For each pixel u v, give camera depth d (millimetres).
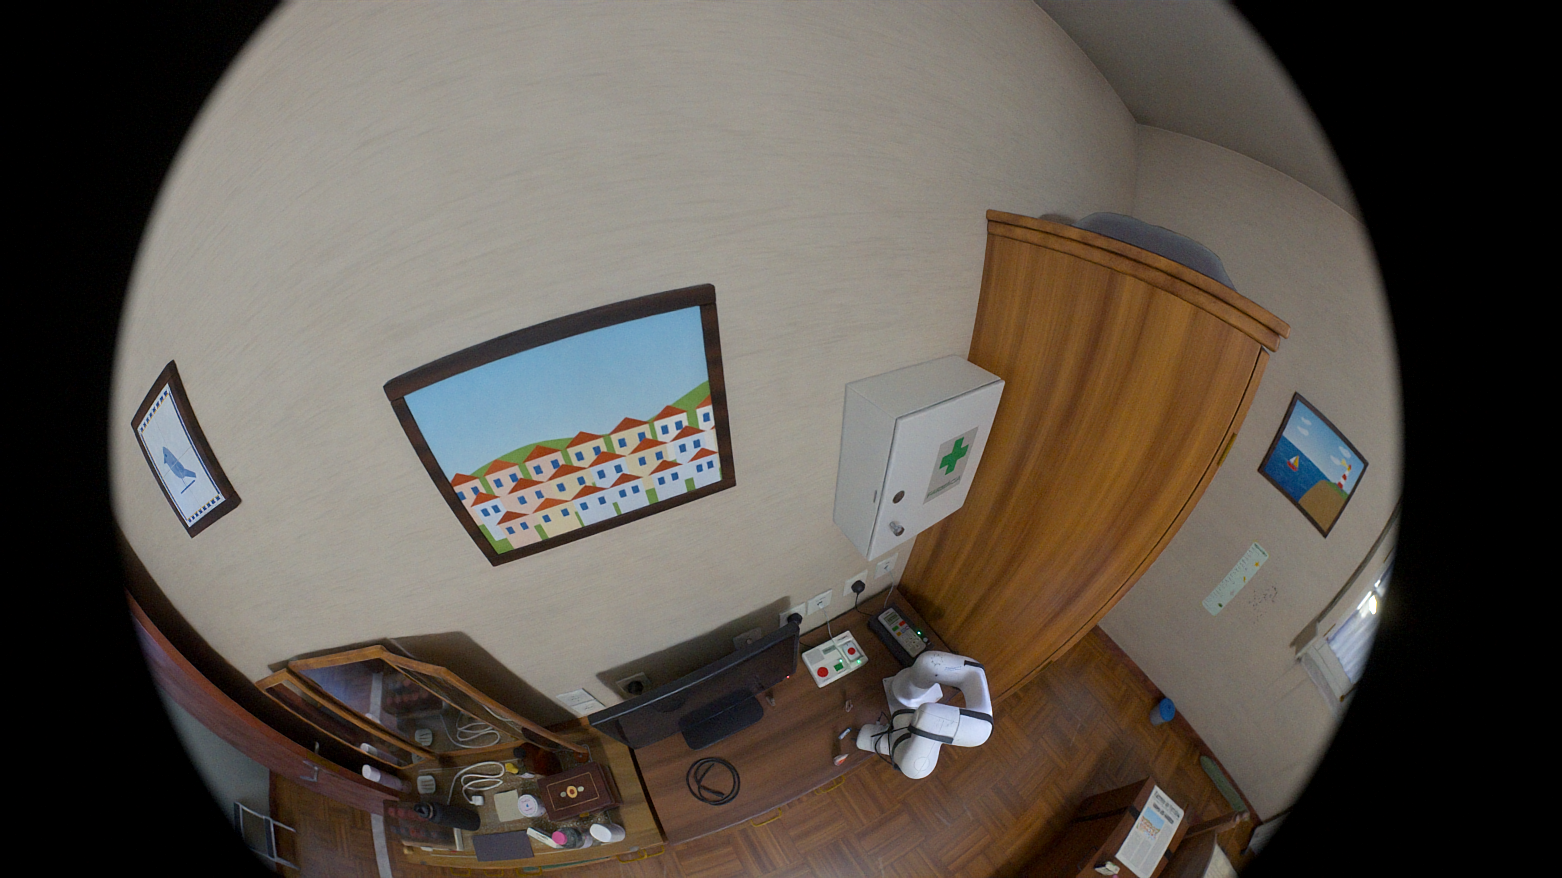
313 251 179
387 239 232
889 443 561
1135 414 421
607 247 361
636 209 352
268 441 216
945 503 752
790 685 968
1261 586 514
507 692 672
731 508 659
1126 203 804
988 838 821
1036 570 691
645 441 493
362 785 410
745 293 464
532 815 582
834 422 661
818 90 341
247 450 192
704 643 884
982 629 892
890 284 554
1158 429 383
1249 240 395
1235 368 229
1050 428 598
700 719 819
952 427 601
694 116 315
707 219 391
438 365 315
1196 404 308
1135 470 438
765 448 620
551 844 522
